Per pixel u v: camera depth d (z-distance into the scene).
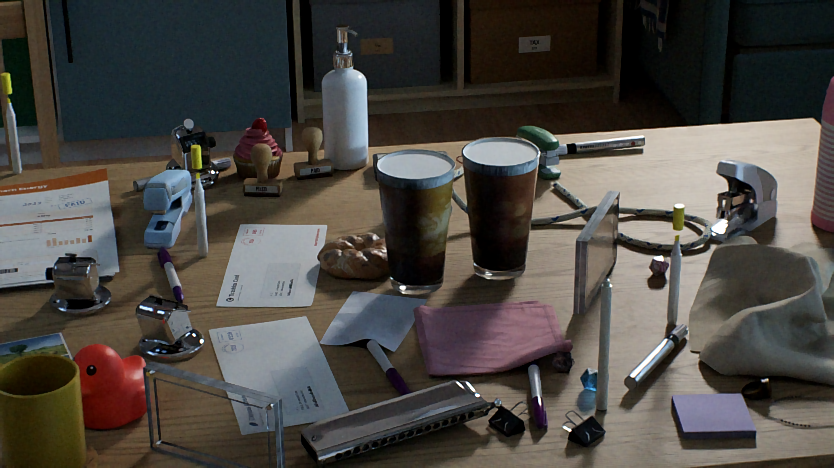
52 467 1.462
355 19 4.332
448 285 1.839
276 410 1.437
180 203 2.018
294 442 1.540
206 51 4.027
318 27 4.328
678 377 1.643
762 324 1.677
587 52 4.466
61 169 2.167
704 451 1.517
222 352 1.700
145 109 4.066
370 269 1.842
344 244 1.881
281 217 2.016
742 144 2.221
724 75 4.147
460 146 2.226
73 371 1.482
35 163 4.136
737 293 1.781
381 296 1.814
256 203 2.056
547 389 1.625
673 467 1.493
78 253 1.908
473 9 4.351
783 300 1.683
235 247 1.935
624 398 1.607
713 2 3.908
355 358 1.687
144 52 4.004
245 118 4.116
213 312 1.785
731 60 4.133
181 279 1.860
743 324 1.656
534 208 2.032
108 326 1.758
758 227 1.972
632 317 1.763
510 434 1.544
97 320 1.771
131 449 1.532
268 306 1.795
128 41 3.986
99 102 4.041
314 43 4.345
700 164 2.157
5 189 2.086
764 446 1.524
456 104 4.455
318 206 2.045
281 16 4.017
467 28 4.421
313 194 2.080
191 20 3.988
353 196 2.073
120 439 1.548
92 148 4.141
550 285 1.836
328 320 1.765
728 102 4.181
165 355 1.682
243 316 1.775
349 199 2.064
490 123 4.361
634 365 1.667
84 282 1.764
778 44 3.974
